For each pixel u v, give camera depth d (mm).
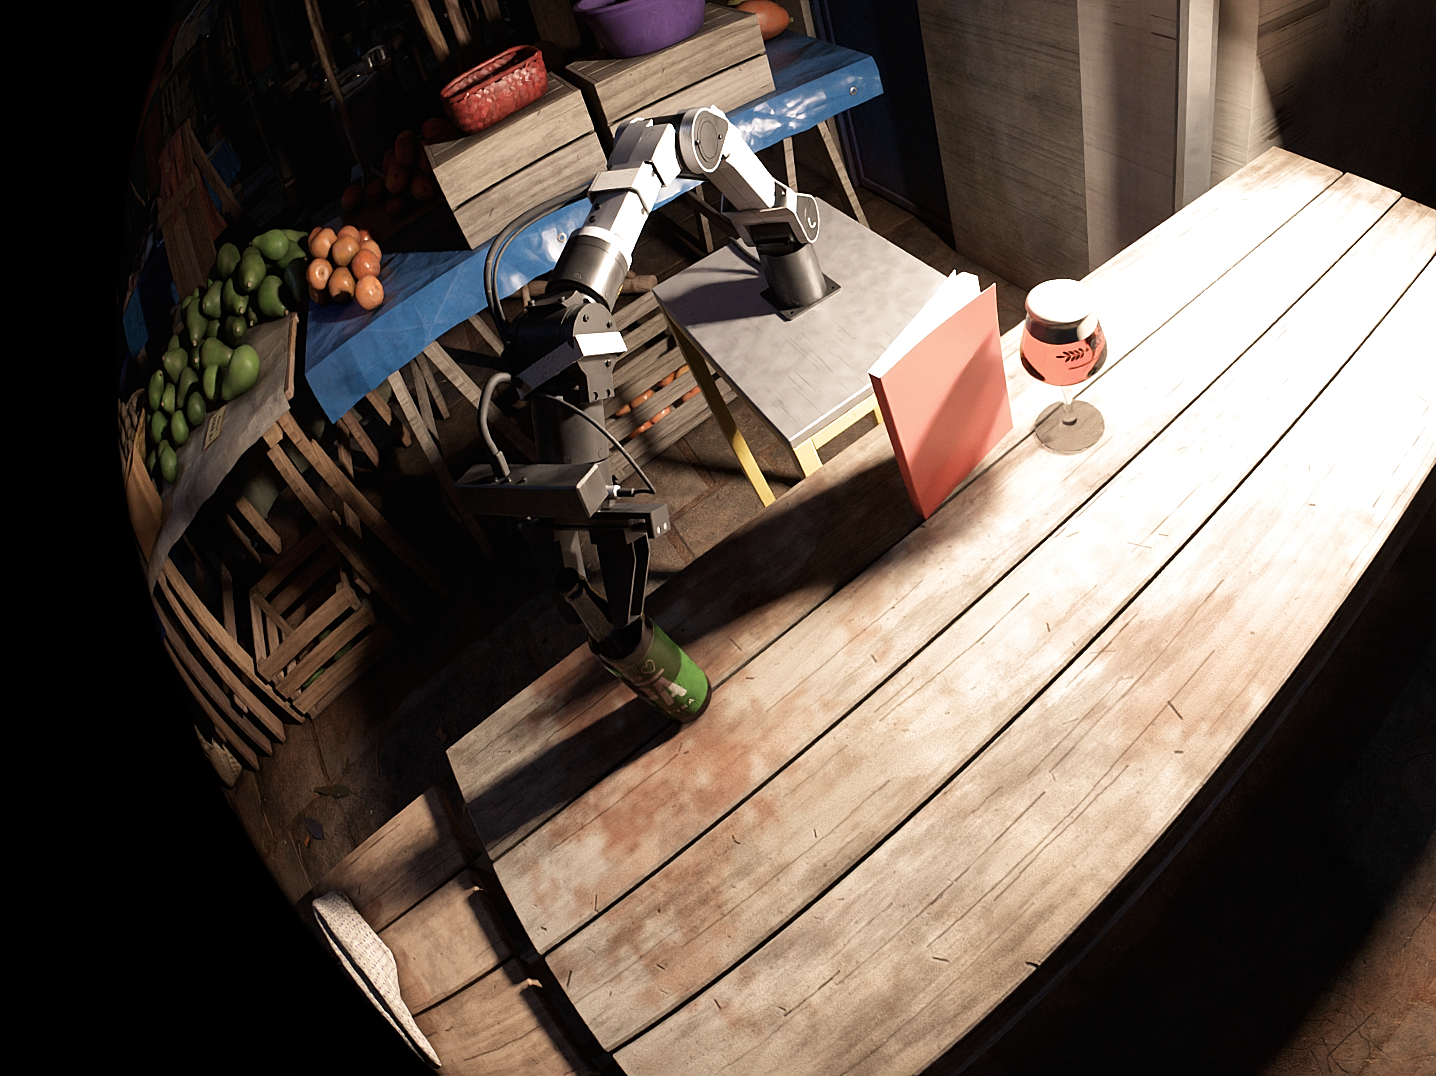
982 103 1976
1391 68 1902
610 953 432
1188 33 1307
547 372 471
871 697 636
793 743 599
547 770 553
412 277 1235
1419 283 1050
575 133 1386
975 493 808
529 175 1337
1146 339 992
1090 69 1645
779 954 459
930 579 729
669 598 707
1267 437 851
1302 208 1211
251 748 927
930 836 543
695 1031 395
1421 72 2113
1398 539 1223
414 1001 310
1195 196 1539
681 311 1016
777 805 555
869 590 720
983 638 681
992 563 742
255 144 4993
